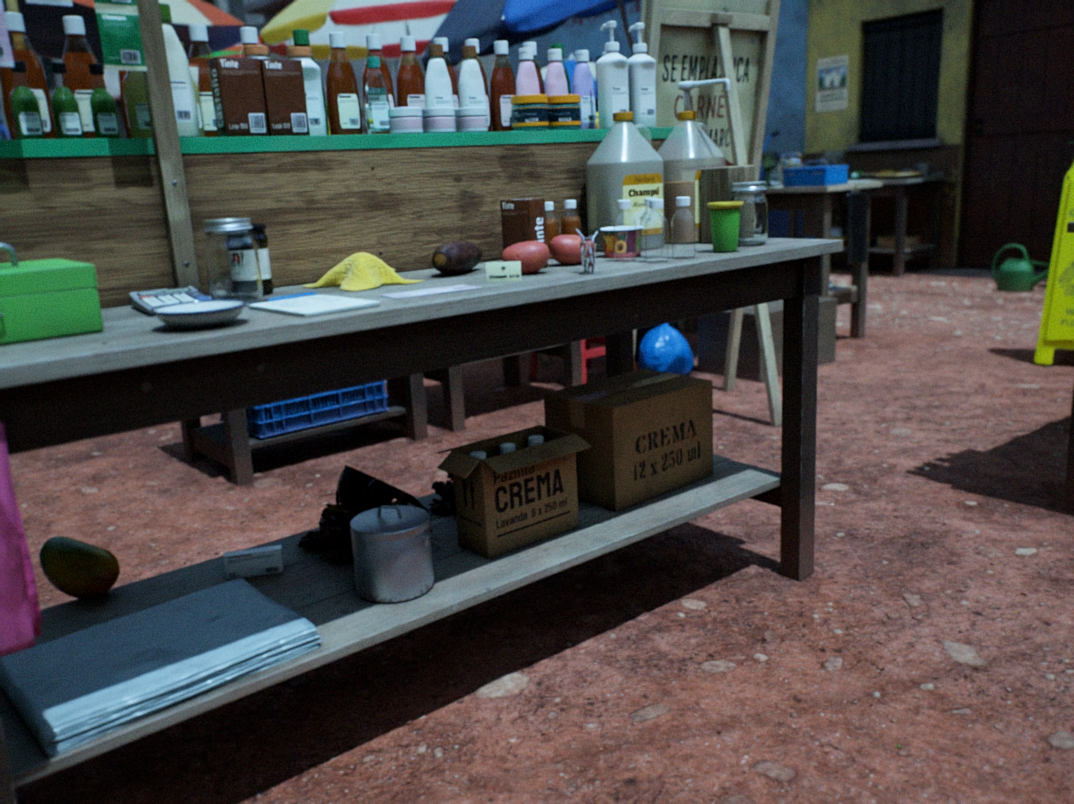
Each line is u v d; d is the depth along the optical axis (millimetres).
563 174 2101
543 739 1664
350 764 1626
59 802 1575
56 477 3343
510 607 2165
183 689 1401
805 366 2106
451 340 1520
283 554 1916
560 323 1659
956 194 7456
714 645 1953
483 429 3658
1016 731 1627
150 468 3386
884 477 2893
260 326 1279
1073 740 1590
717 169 2084
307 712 1790
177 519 2863
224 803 1546
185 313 1240
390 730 1717
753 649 1930
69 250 1502
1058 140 6900
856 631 1986
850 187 4663
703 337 4377
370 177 1807
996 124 7195
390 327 1446
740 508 2698
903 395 3834
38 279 1237
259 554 1810
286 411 3329
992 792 1482
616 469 2028
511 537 1862
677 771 1562
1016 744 1593
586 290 1620
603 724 1701
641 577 2293
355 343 1413
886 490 2787
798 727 1663
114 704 1343
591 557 1857
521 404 4020
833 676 1819
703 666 1872
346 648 1535
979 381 3995
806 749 1603
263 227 1595
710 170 2099
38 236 1473
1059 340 4163
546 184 2076
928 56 7451
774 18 3550
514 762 1607
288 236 1723
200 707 1393
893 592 2150
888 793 1488
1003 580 2184
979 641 1924
